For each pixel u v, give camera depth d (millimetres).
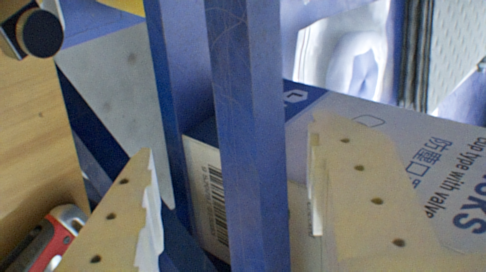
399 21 647
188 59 376
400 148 339
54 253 302
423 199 290
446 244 258
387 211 82
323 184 100
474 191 292
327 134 105
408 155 330
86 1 1125
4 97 278
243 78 232
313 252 332
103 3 1124
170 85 370
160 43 360
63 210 306
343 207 84
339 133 105
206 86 398
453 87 767
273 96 245
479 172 307
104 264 78
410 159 326
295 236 339
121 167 379
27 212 304
